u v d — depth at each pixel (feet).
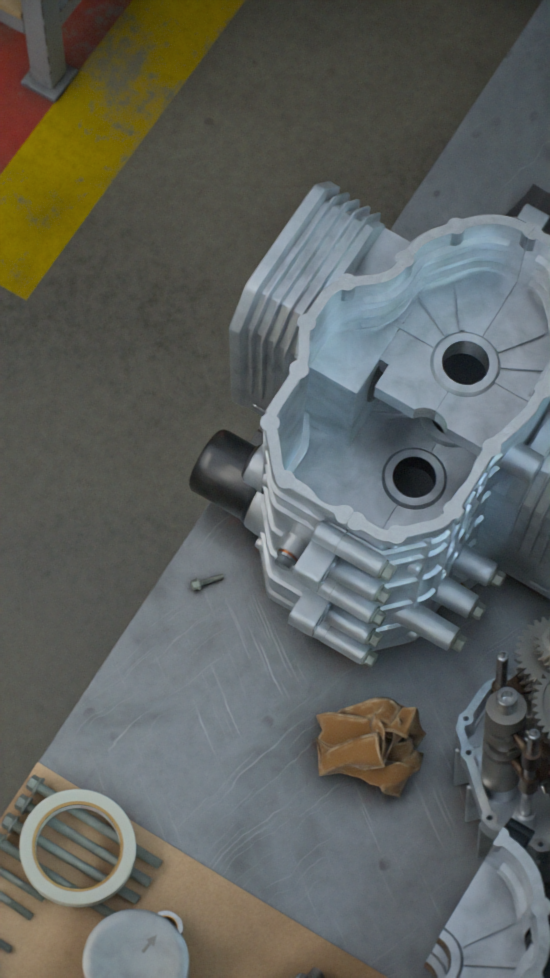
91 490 10.629
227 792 6.787
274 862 6.714
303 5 11.593
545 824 6.458
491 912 5.926
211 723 6.861
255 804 6.775
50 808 6.648
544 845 6.352
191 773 6.805
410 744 6.651
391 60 11.485
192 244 11.091
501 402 6.497
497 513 6.640
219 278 11.028
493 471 6.319
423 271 6.490
